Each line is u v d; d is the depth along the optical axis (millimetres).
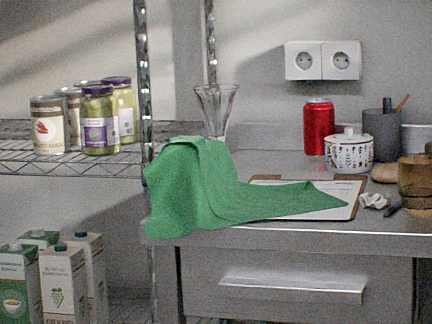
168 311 1867
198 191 1797
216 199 1844
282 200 1897
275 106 2352
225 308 1830
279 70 2332
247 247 1769
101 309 2260
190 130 2406
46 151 2070
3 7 2495
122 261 2548
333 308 1772
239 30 2339
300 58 2283
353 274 1748
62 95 2108
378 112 2245
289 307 1795
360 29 2260
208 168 1848
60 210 2567
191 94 2404
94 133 2030
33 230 2259
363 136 2125
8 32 2505
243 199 1910
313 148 2227
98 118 2023
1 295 2172
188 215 1795
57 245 2141
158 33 2395
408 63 2246
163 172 1841
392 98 2272
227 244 1779
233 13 2334
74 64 2473
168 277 1852
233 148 2403
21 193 2589
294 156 2284
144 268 2535
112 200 2520
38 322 2200
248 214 1814
